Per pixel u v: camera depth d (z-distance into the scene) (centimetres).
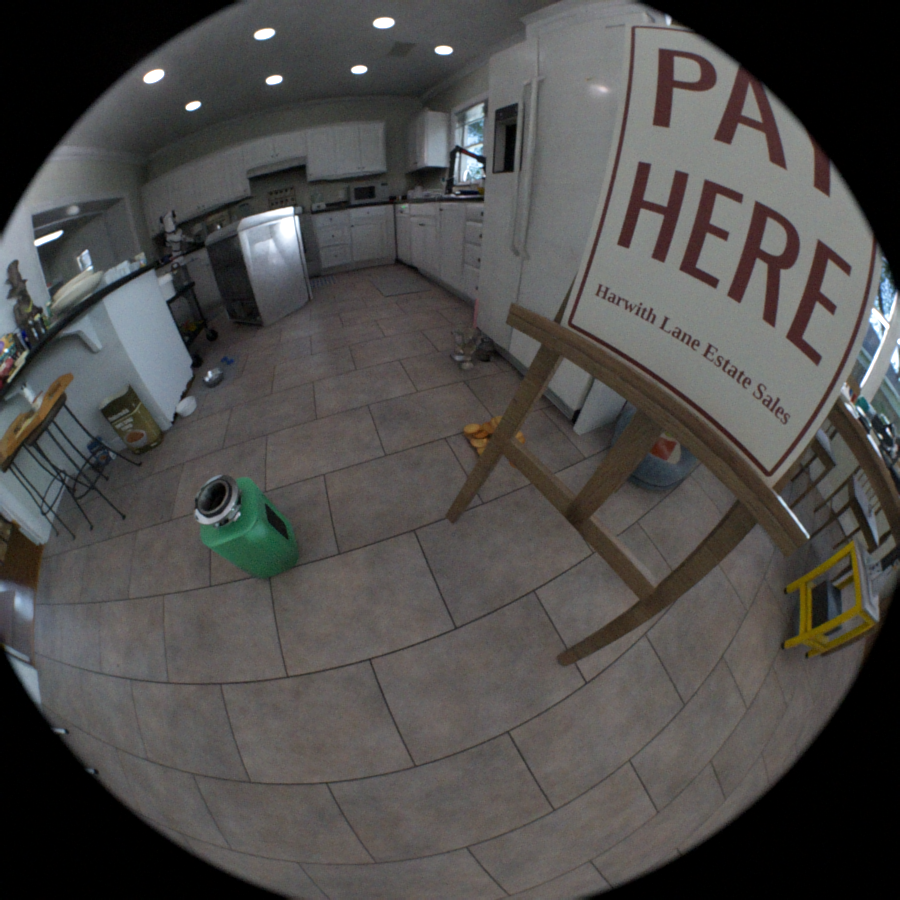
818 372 8.7
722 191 10.4
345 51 67.7
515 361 144.2
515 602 68.9
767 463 15.9
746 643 41.4
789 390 12.4
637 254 22.7
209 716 35.6
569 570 74.4
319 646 58.7
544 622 64.2
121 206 96.3
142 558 65.2
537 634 62.0
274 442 109.9
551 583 72.1
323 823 19.2
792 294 9.0
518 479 98.5
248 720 39.0
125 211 105.0
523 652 58.8
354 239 293.2
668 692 41.5
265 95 104.2
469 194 157.1
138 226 138.2
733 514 20.5
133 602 52.1
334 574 73.9
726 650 43.5
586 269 29.1
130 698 25.6
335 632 62.0
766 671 28.4
